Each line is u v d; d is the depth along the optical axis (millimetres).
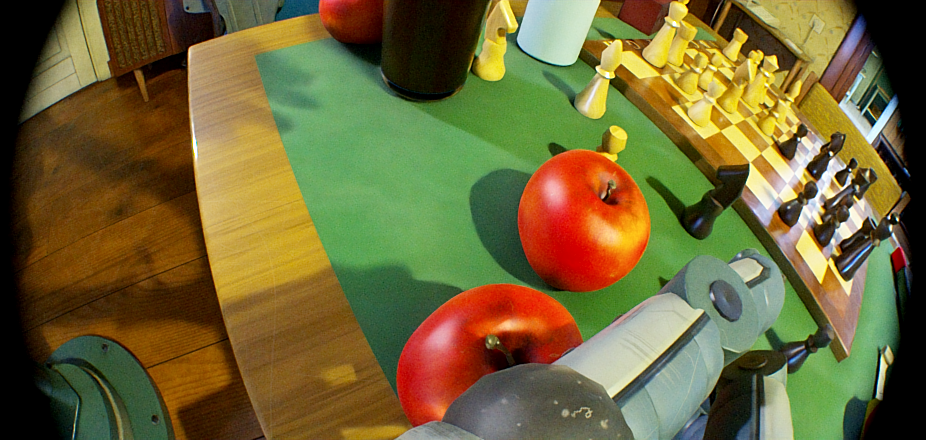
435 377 119
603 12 477
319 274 187
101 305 777
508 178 246
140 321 795
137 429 606
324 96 262
